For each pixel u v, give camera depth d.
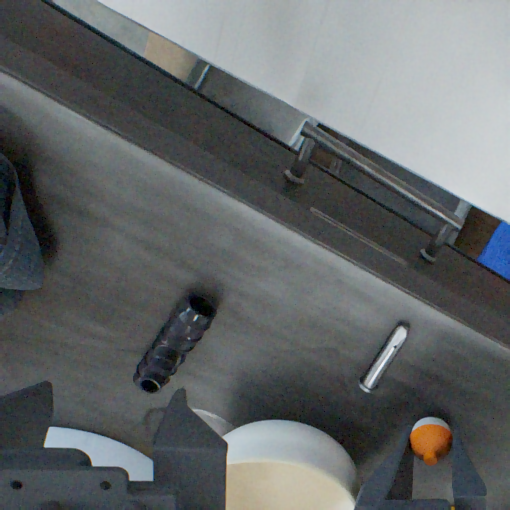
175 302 0.341
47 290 0.336
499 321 0.386
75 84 0.284
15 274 0.293
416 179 0.895
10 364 0.375
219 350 0.367
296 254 0.320
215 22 0.243
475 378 0.383
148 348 0.366
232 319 0.350
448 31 0.245
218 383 0.386
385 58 0.252
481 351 0.367
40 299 0.340
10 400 0.192
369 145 0.277
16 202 0.284
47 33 0.337
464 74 0.256
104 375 0.381
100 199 0.298
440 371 0.379
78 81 0.287
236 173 0.316
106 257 0.321
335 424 0.413
